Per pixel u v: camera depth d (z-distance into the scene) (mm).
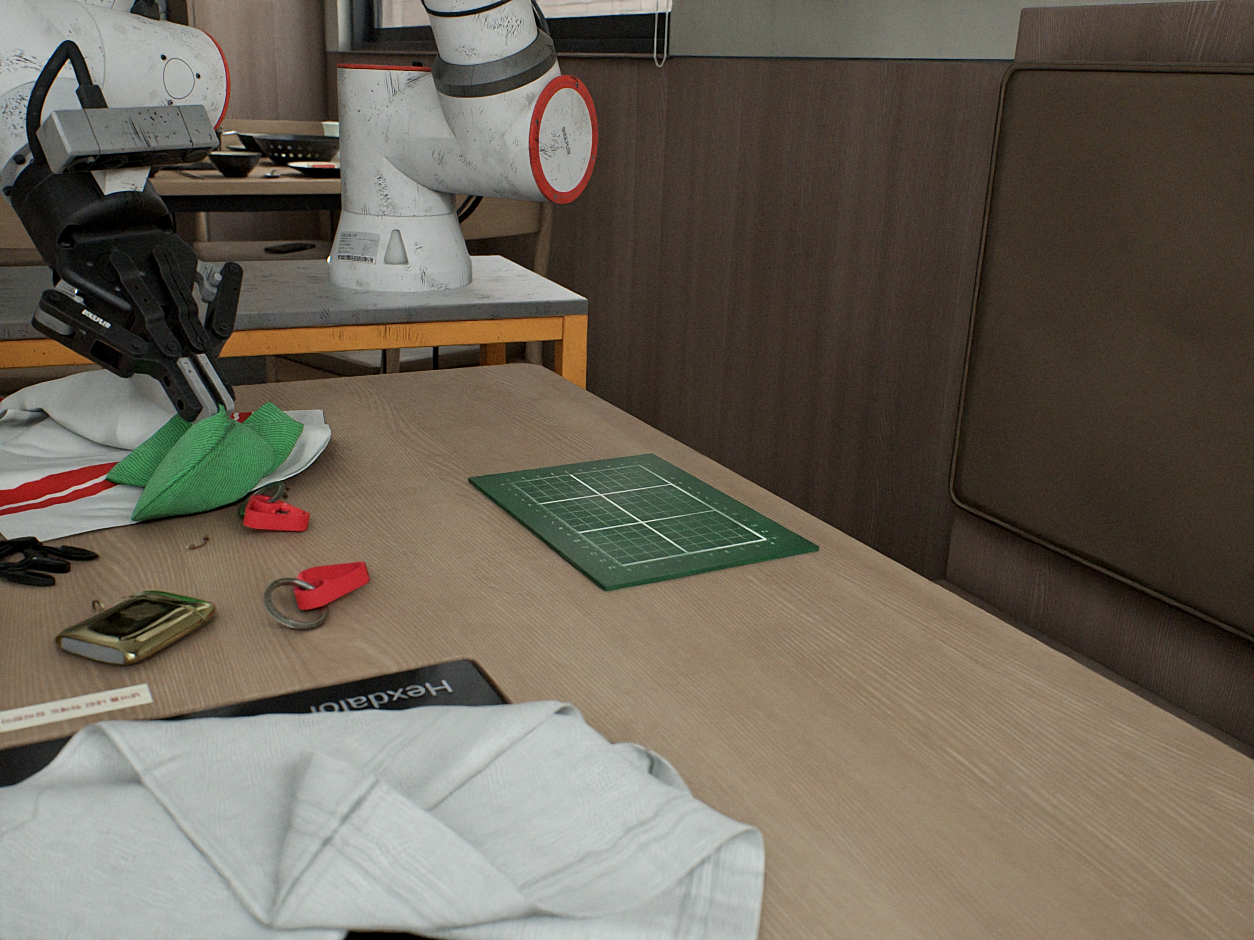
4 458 723
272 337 1074
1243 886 388
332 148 2882
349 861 338
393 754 402
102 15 752
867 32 1620
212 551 619
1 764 427
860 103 1649
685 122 2061
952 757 456
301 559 613
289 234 4203
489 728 400
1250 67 936
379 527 660
